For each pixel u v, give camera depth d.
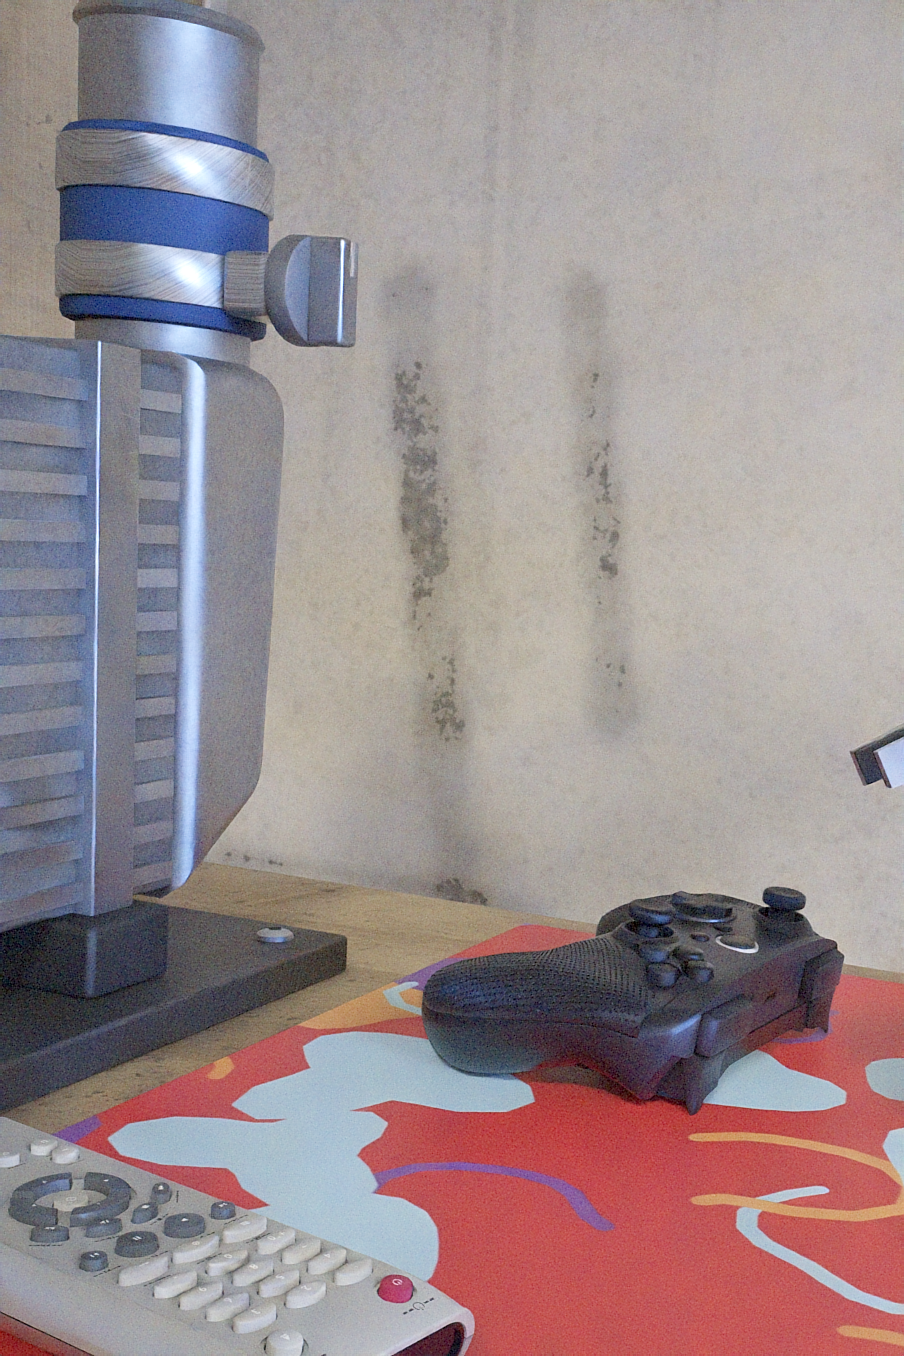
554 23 1.017
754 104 0.988
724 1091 0.540
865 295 0.984
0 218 0.924
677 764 1.060
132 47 0.561
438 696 1.103
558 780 1.086
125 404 0.530
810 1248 0.428
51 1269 0.337
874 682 1.015
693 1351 0.370
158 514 0.562
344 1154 0.463
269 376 1.107
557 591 1.068
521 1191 0.448
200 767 0.594
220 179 0.573
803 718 1.031
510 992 0.511
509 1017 0.510
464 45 1.035
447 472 1.079
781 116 0.984
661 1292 0.397
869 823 1.028
